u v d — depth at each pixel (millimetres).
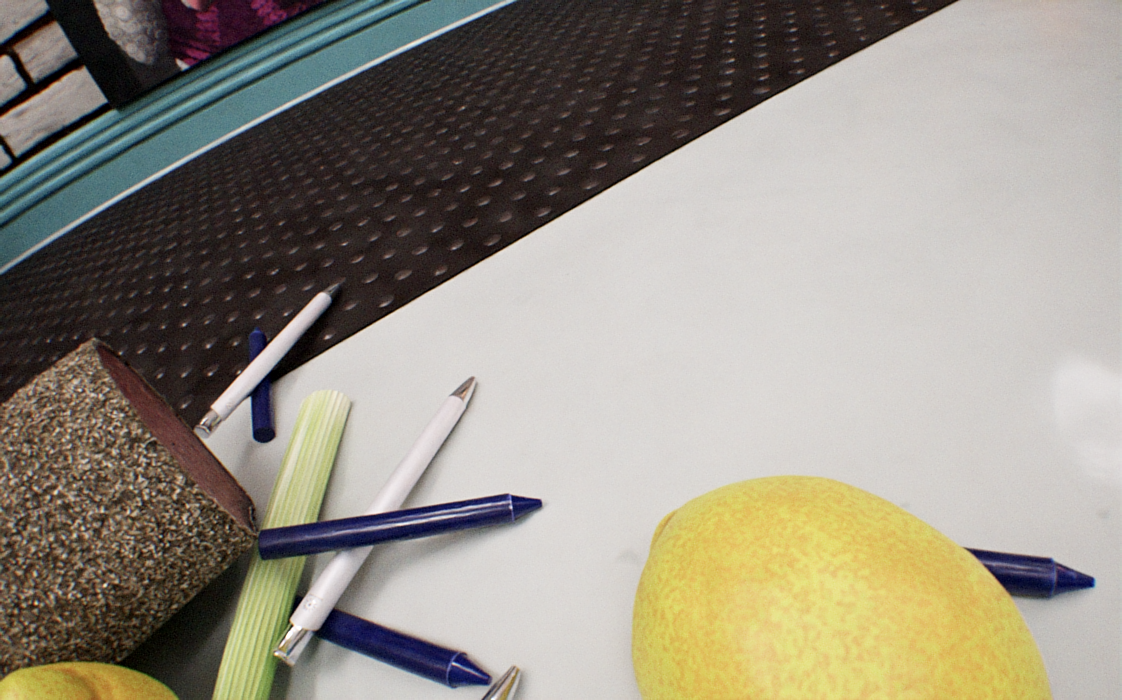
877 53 434
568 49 670
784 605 102
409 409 286
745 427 221
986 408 195
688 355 257
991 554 151
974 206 272
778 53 479
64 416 168
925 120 342
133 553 166
